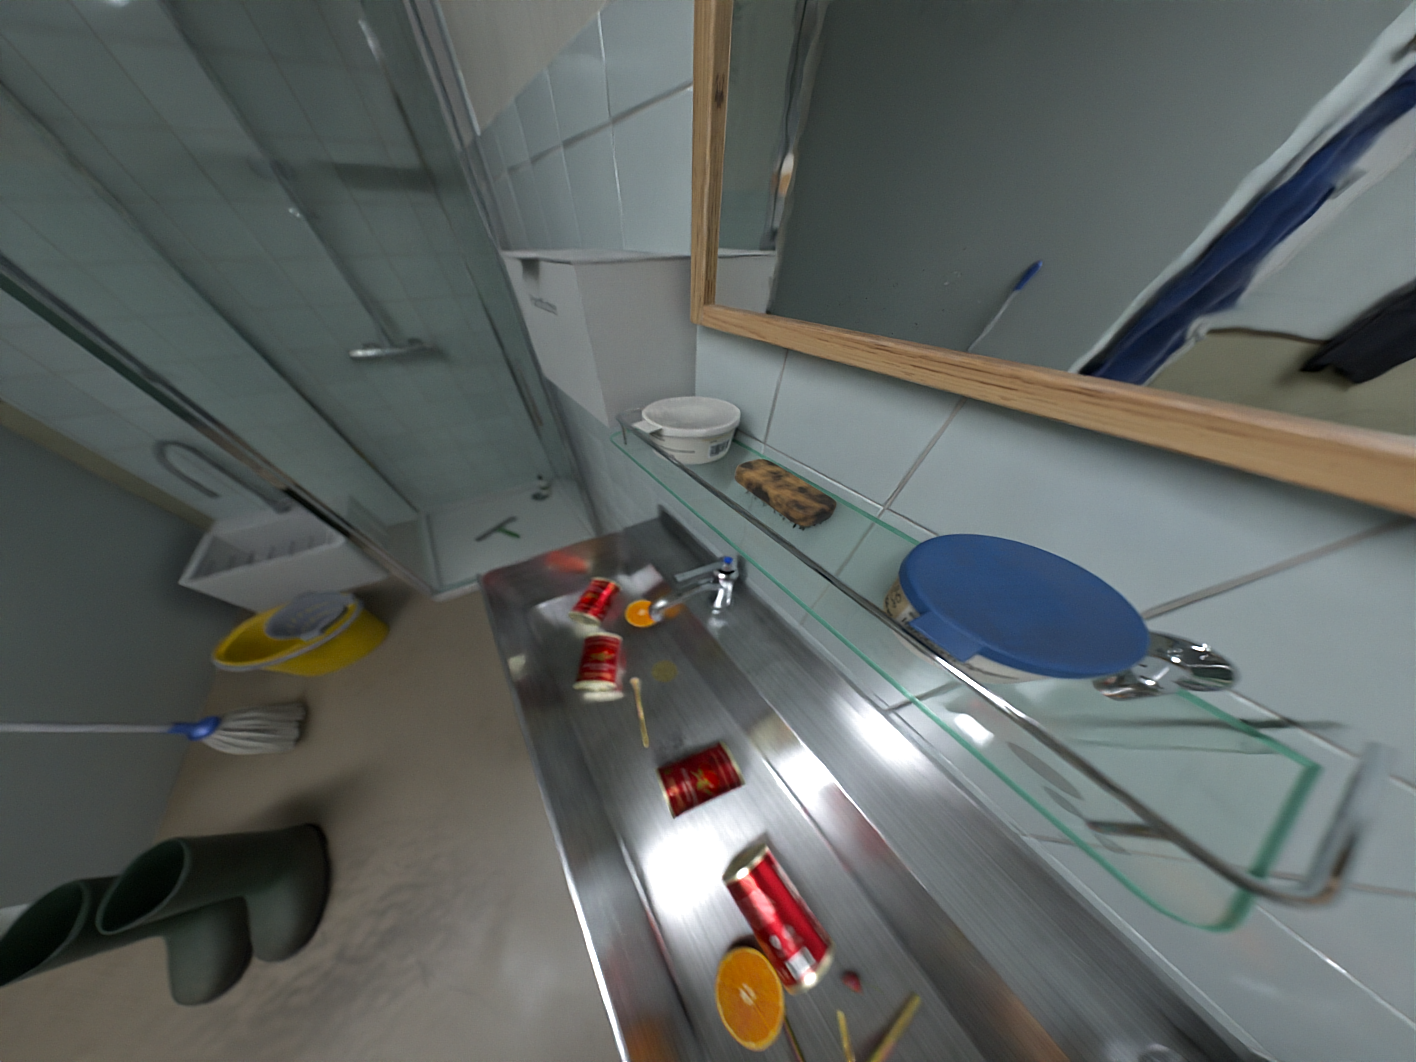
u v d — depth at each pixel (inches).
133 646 44.56
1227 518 6.02
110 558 47.26
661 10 10.01
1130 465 6.66
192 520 60.62
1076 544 7.91
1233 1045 10.17
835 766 17.04
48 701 35.78
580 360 15.79
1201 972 10.20
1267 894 4.17
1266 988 8.97
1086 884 12.12
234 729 41.32
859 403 10.67
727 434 13.59
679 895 18.17
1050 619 6.41
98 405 46.30
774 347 12.35
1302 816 6.96
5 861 29.16
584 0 12.39
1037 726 5.59
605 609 30.09
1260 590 6.08
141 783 38.83
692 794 19.49
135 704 41.82
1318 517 5.32
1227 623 6.57
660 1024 13.36
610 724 24.55
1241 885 4.26
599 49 12.54
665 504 30.02
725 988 15.32
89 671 39.69
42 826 31.65
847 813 16.72
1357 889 6.84
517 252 16.65
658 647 29.09
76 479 48.45
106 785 36.41
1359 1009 7.64
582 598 30.20
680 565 27.47
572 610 29.47
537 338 20.36
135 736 40.37
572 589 33.26
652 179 13.39
